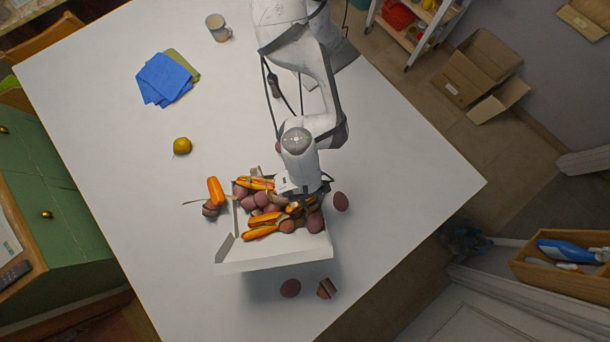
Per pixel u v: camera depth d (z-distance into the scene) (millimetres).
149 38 1064
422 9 1621
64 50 1052
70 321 1172
